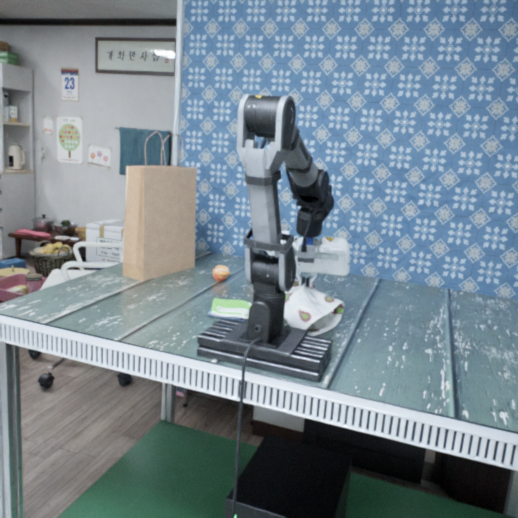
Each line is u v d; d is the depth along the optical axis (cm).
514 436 81.7
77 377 289.6
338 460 153.7
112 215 505.7
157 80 465.3
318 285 159.4
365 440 223.7
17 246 496.6
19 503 129.8
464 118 157.6
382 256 173.0
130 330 111.9
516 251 159.0
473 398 92.8
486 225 160.6
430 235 166.7
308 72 171.0
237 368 97.8
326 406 90.0
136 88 473.7
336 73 168.0
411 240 169.0
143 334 110.2
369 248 174.0
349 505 167.2
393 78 162.4
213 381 96.7
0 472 126.0
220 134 185.0
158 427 202.9
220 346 99.5
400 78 161.8
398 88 162.5
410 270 170.7
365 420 87.7
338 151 172.0
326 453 156.7
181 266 163.4
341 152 171.8
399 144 165.2
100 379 289.4
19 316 114.9
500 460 81.2
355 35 164.1
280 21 171.2
